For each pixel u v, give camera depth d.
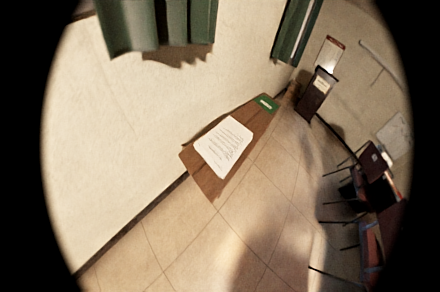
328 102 2.099
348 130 1.828
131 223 0.434
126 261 0.321
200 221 0.636
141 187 0.415
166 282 0.348
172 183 0.658
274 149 1.206
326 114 2.281
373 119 1.102
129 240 0.405
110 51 0.079
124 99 0.197
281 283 0.421
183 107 0.419
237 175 0.913
